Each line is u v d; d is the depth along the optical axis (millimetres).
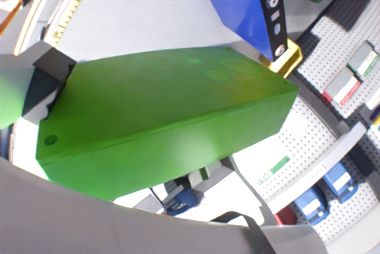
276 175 686
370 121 488
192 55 90
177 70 73
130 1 273
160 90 60
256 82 73
